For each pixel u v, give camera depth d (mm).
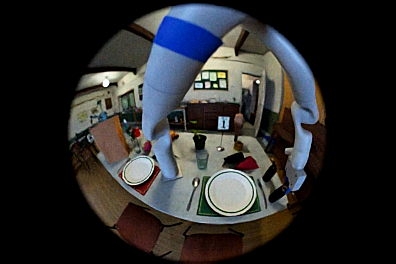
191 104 2326
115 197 543
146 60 1939
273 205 163
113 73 1554
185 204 266
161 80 84
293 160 126
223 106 2134
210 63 1976
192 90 2543
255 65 1613
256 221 380
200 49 53
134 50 1005
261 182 309
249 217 165
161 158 319
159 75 78
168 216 576
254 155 514
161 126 271
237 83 2126
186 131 2618
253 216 162
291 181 115
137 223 220
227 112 2235
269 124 1914
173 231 402
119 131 479
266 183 291
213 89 2390
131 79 2563
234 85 2184
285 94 1052
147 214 325
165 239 284
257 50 1160
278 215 286
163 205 249
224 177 377
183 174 425
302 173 78
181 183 371
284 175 790
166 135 308
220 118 513
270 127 1861
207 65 2030
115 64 1099
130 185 298
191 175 419
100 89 2010
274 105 1578
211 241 180
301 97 57
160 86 93
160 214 579
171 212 224
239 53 1551
